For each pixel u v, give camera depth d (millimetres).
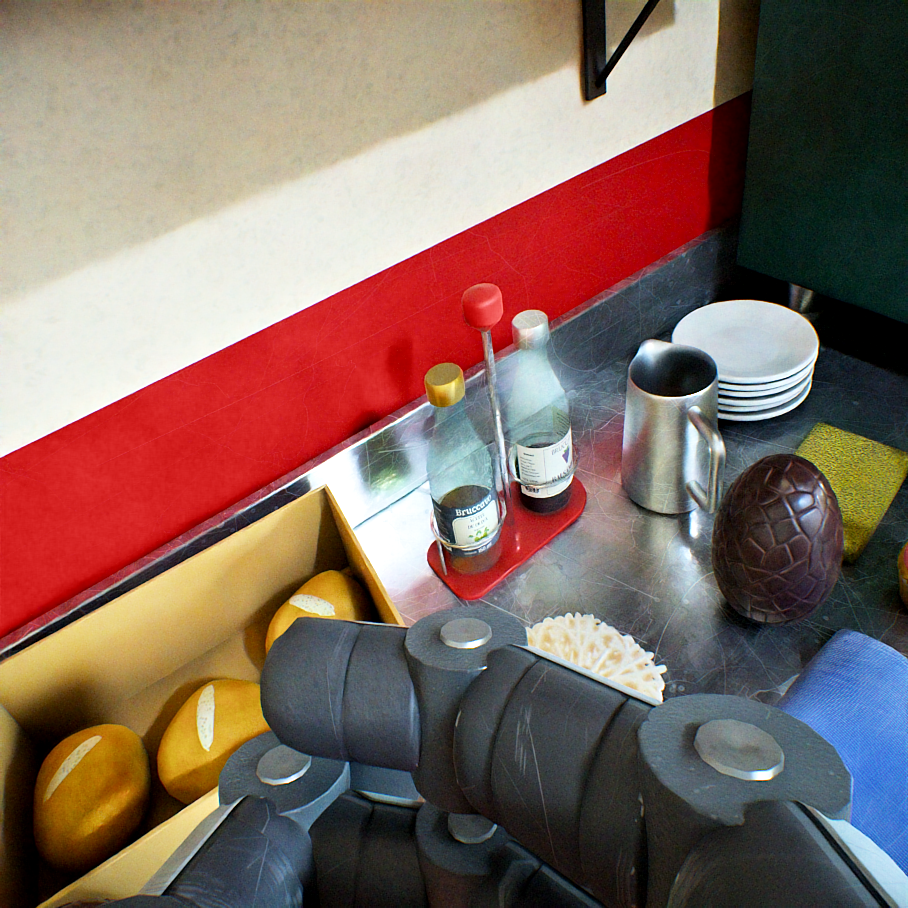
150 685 559
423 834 83
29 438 484
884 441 599
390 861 83
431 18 522
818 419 637
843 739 394
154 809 475
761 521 430
